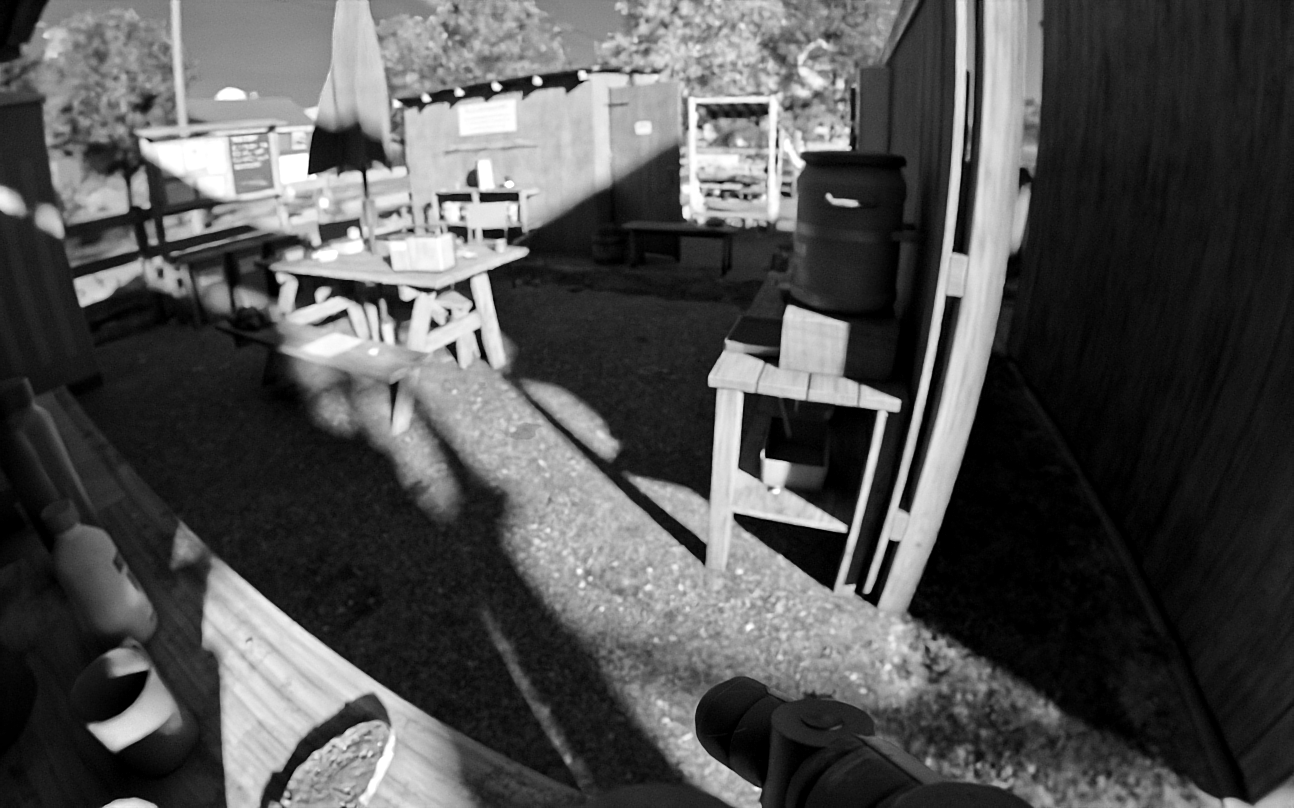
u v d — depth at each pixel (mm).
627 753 944
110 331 3817
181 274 3663
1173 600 952
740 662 1179
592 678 1150
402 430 2342
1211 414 985
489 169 5919
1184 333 1163
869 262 1203
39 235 2171
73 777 194
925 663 1084
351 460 2087
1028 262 2689
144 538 487
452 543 1637
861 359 1223
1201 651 767
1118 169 1624
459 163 6361
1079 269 2000
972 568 1378
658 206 5716
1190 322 1135
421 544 1622
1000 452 1957
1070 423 1925
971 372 1013
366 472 2013
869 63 25998
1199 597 849
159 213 3677
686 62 22006
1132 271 1520
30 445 363
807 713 70
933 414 1111
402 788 277
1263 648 567
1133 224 1515
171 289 3877
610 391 2754
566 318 3929
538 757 930
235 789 242
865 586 1280
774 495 1464
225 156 4227
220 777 247
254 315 2559
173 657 341
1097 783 637
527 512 1812
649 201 5775
